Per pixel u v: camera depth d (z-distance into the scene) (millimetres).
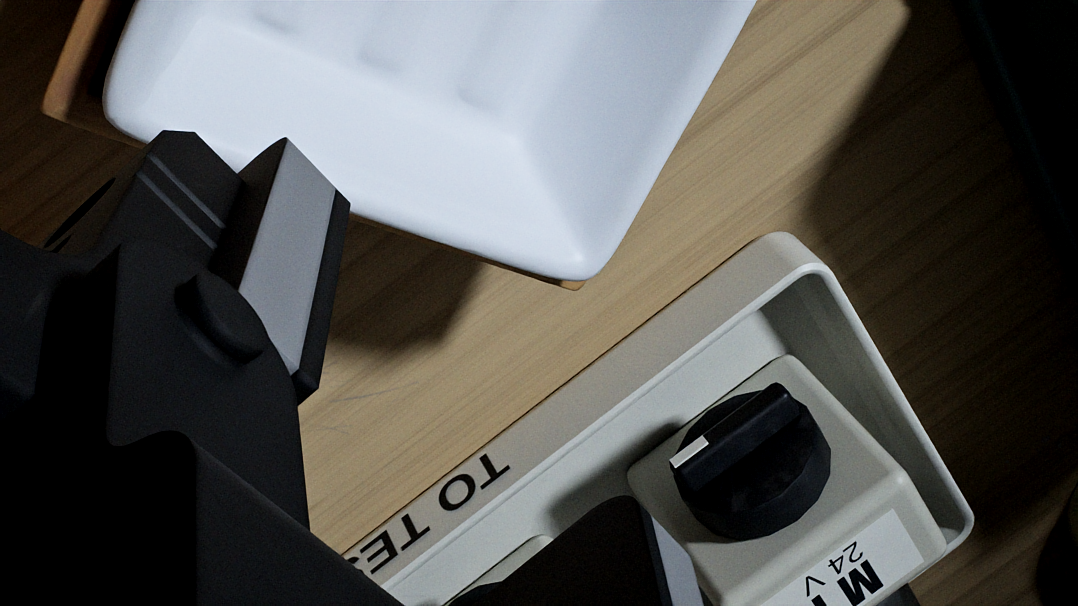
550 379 421
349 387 400
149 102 296
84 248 92
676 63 334
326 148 318
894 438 469
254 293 93
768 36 393
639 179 340
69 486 65
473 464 418
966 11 401
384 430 410
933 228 441
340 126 324
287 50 326
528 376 418
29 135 341
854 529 393
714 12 330
